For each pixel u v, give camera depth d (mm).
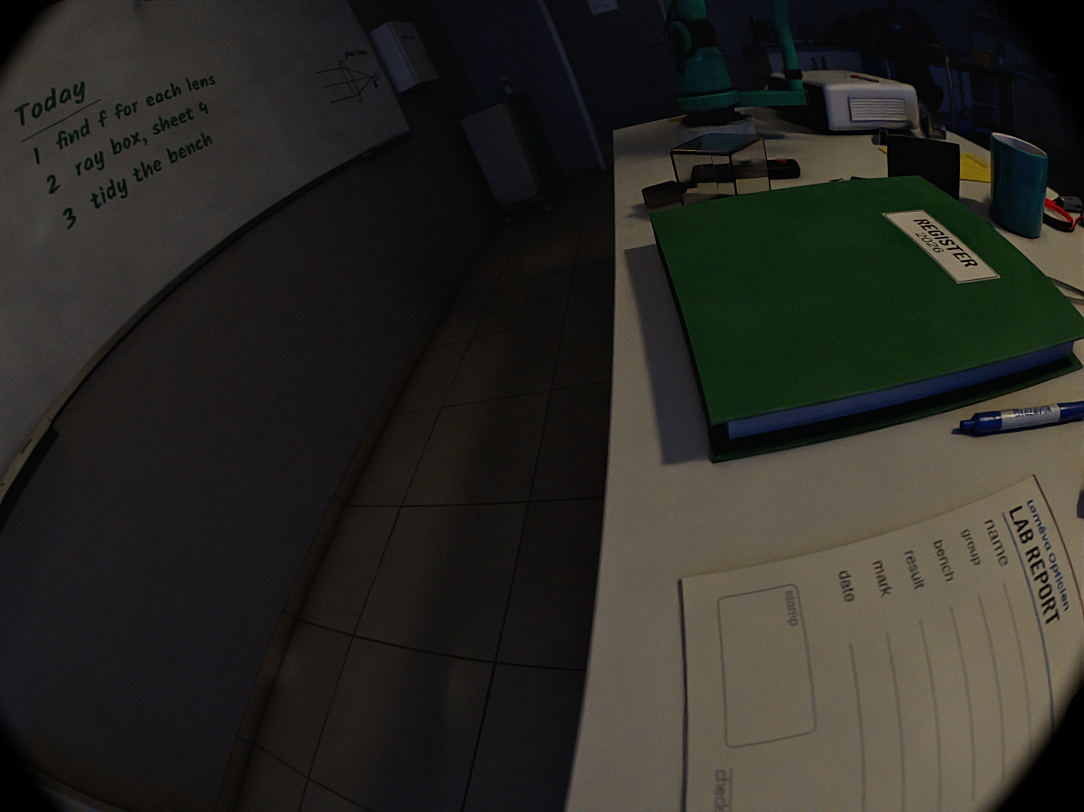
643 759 122
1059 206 181
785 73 462
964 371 141
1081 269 133
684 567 177
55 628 433
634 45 2639
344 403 1542
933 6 1269
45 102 369
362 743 787
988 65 652
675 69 532
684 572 175
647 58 2699
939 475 143
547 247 2498
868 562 136
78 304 616
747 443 207
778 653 130
